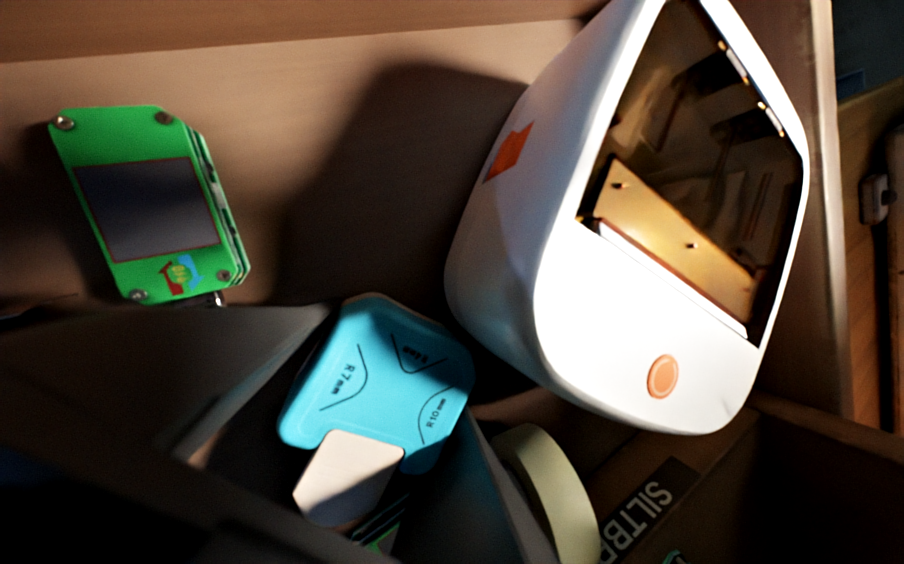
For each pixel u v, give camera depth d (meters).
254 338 0.052
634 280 0.073
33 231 0.078
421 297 0.122
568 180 0.064
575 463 0.165
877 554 0.145
